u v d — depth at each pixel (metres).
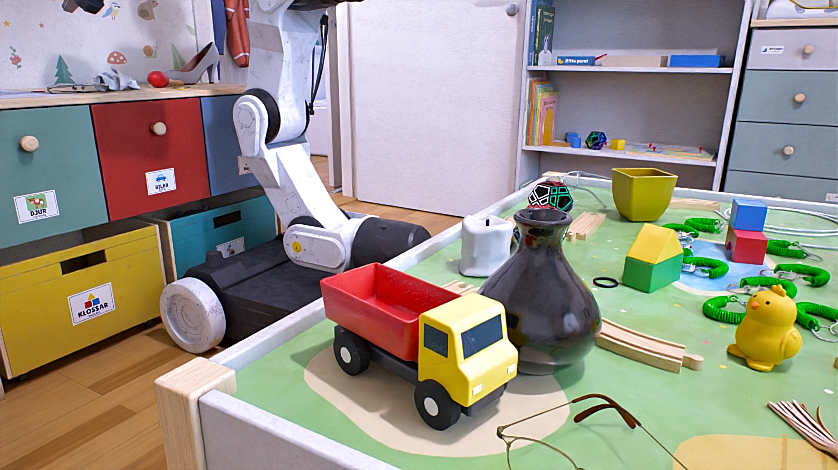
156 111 1.447
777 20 2.109
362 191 2.985
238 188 1.730
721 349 0.576
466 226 0.754
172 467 0.498
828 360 0.556
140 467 1.054
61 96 1.258
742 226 0.843
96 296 1.407
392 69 2.694
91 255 1.737
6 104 1.149
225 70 4.601
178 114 1.505
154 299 1.556
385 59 2.700
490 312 0.445
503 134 2.490
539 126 2.326
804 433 0.444
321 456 0.394
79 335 1.386
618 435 0.443
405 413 0.469
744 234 0.824
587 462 0.413
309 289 1.444
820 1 2.581
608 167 2.470
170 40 1.937
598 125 2.445
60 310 1.336
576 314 0.489
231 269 1.482
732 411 0.474
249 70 1.410
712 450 0.426
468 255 0.762
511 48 2.370
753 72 2.202
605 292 0.715
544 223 0.486
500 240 0.744
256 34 1.349
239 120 1.406
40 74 1.602
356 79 2.816
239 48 4.494
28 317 1.275
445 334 0.421
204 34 2.038
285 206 1.476
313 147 4.379
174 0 1.926
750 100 2.231
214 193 1.653
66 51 1.652
